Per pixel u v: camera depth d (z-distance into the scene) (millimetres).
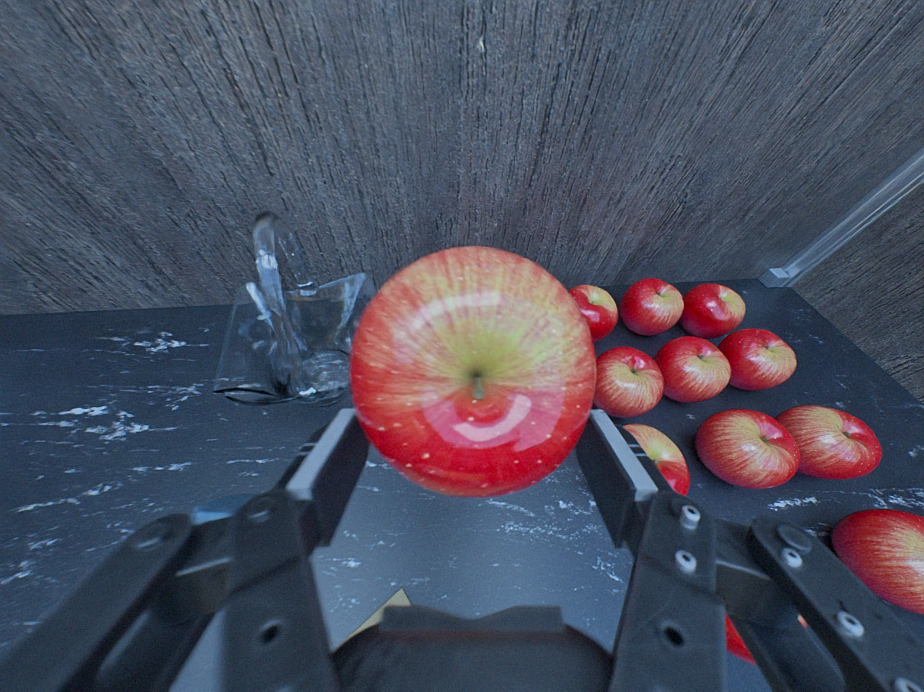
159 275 368
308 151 296
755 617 66
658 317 433
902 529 286
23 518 264
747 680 260
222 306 418
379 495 307
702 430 358
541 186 371
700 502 343
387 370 80
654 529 66
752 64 311
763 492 359
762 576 62
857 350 528
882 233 497
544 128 320
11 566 246
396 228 378
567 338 85
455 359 82
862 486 379
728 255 545
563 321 85
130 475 291
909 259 473
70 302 374
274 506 70
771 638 64
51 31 213
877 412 452
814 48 311
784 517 345
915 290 470
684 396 385
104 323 381
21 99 235
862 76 342
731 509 342
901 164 455
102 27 215
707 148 374
